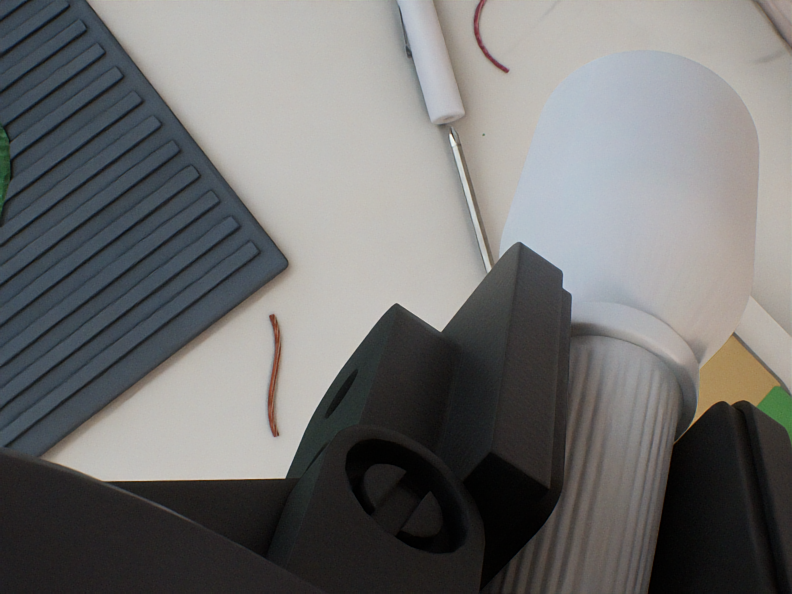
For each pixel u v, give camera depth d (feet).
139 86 1.537
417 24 1.555
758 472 0.346
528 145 1.591
